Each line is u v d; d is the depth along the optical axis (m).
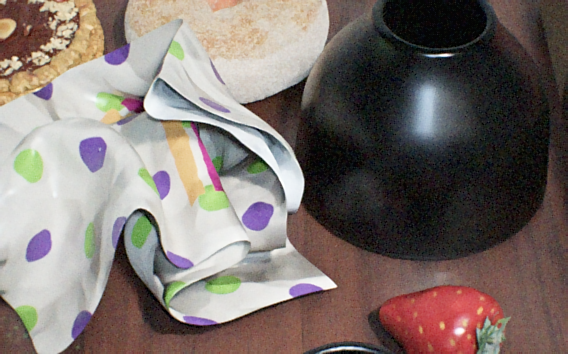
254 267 0.566
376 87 0.547
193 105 0.551
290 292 0.548
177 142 0.550
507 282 0.566
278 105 0.639
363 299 0.559
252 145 0.529
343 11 0.687
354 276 0.568
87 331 0.547
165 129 0.557
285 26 0.629
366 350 0.437
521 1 0.695
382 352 0.436
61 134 0.541
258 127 0.531
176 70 0.543
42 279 0.551
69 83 0.624
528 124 0.557
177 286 0.517
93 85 0.618
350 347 0.437
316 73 0.576
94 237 0.529
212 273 0.518
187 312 0.534
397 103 0.544
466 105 0.542
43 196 0.543
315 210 0.585
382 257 0.575
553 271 0.570
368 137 0.549
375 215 0.562
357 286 0.564
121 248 0.577
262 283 0.553
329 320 0.552
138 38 0.599
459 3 0.571
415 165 0.545
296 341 0.544
